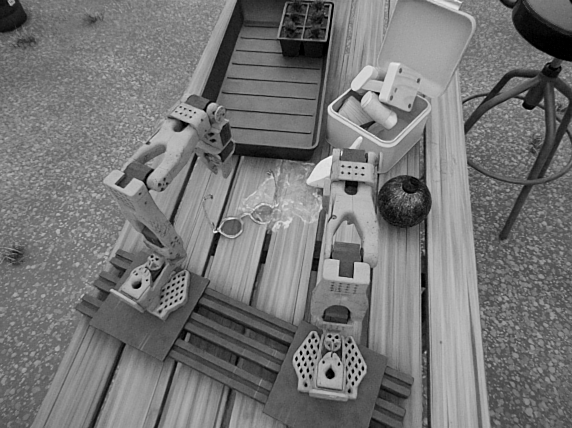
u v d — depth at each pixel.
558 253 1.561
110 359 0.643
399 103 0.792
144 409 0.602
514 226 1.632
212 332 0.636
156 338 0.622
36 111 2.085
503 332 1.402
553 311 1.438
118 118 2.040
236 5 1.091
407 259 0.724
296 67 1.020
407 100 0.808
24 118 2.059
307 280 0.707
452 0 0.722
